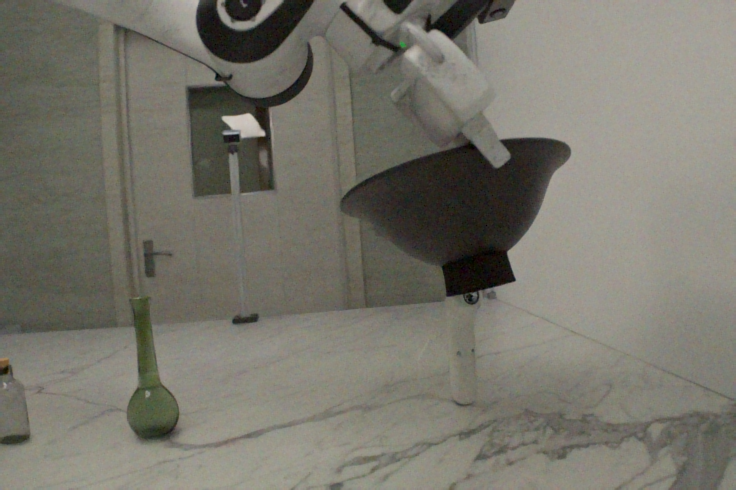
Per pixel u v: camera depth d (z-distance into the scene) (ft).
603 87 2.799
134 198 8.104
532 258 3.953
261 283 8.312
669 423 1.852
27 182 7.709
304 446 1.957
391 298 8.233
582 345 3.031
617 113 2.693
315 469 1.764
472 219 1.799
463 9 1.650
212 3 1.517
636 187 2.586
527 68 3.751
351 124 8.056
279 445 1.978
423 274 8.262
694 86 2.094
